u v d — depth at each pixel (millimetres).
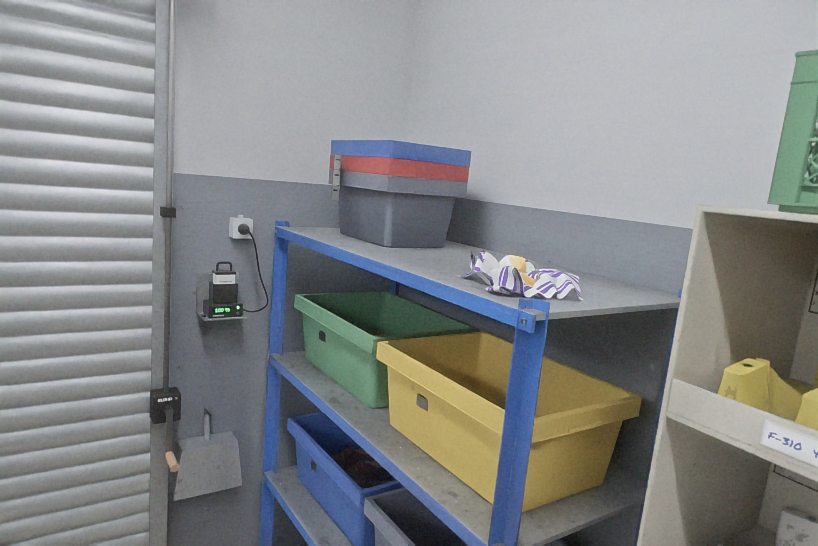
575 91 1663
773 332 1082
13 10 1560
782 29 1205
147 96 1784
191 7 1857
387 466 1440
